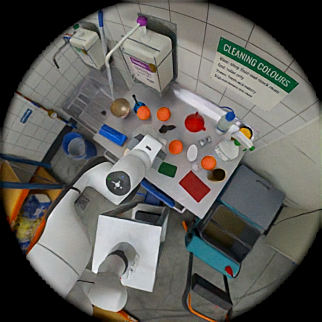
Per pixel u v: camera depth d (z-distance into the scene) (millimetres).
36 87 1188
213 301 669
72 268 236
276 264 1446
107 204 1723
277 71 406
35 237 1605
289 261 1429
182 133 832
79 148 1688
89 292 432
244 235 1132
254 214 989
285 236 1189
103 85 1488
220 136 810
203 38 478
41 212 1534
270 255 1471
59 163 1860
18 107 1128
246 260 1492
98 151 1829
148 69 622
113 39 787
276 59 376
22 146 1391
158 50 509
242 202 1009
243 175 1034
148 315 1487
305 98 411
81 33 739
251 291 1427
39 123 1441
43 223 1629
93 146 1761
